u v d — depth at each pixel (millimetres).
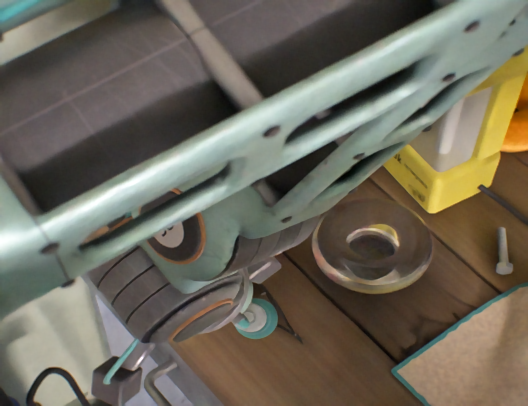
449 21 311
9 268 286
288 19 314
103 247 337
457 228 957
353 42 324
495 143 916
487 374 863
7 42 972
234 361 873
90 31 313
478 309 903
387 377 866
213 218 516
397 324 896
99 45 307
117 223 606
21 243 281
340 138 451
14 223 278
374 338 889
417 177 942
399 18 328
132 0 341
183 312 579
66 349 1491
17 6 300
